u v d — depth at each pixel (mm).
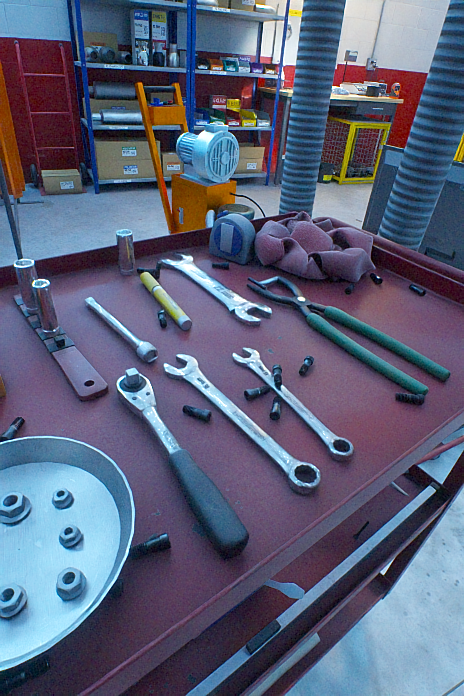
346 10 4210
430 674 930
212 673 475
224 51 3970
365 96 4292
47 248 2714
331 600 580
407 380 425
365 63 4626
